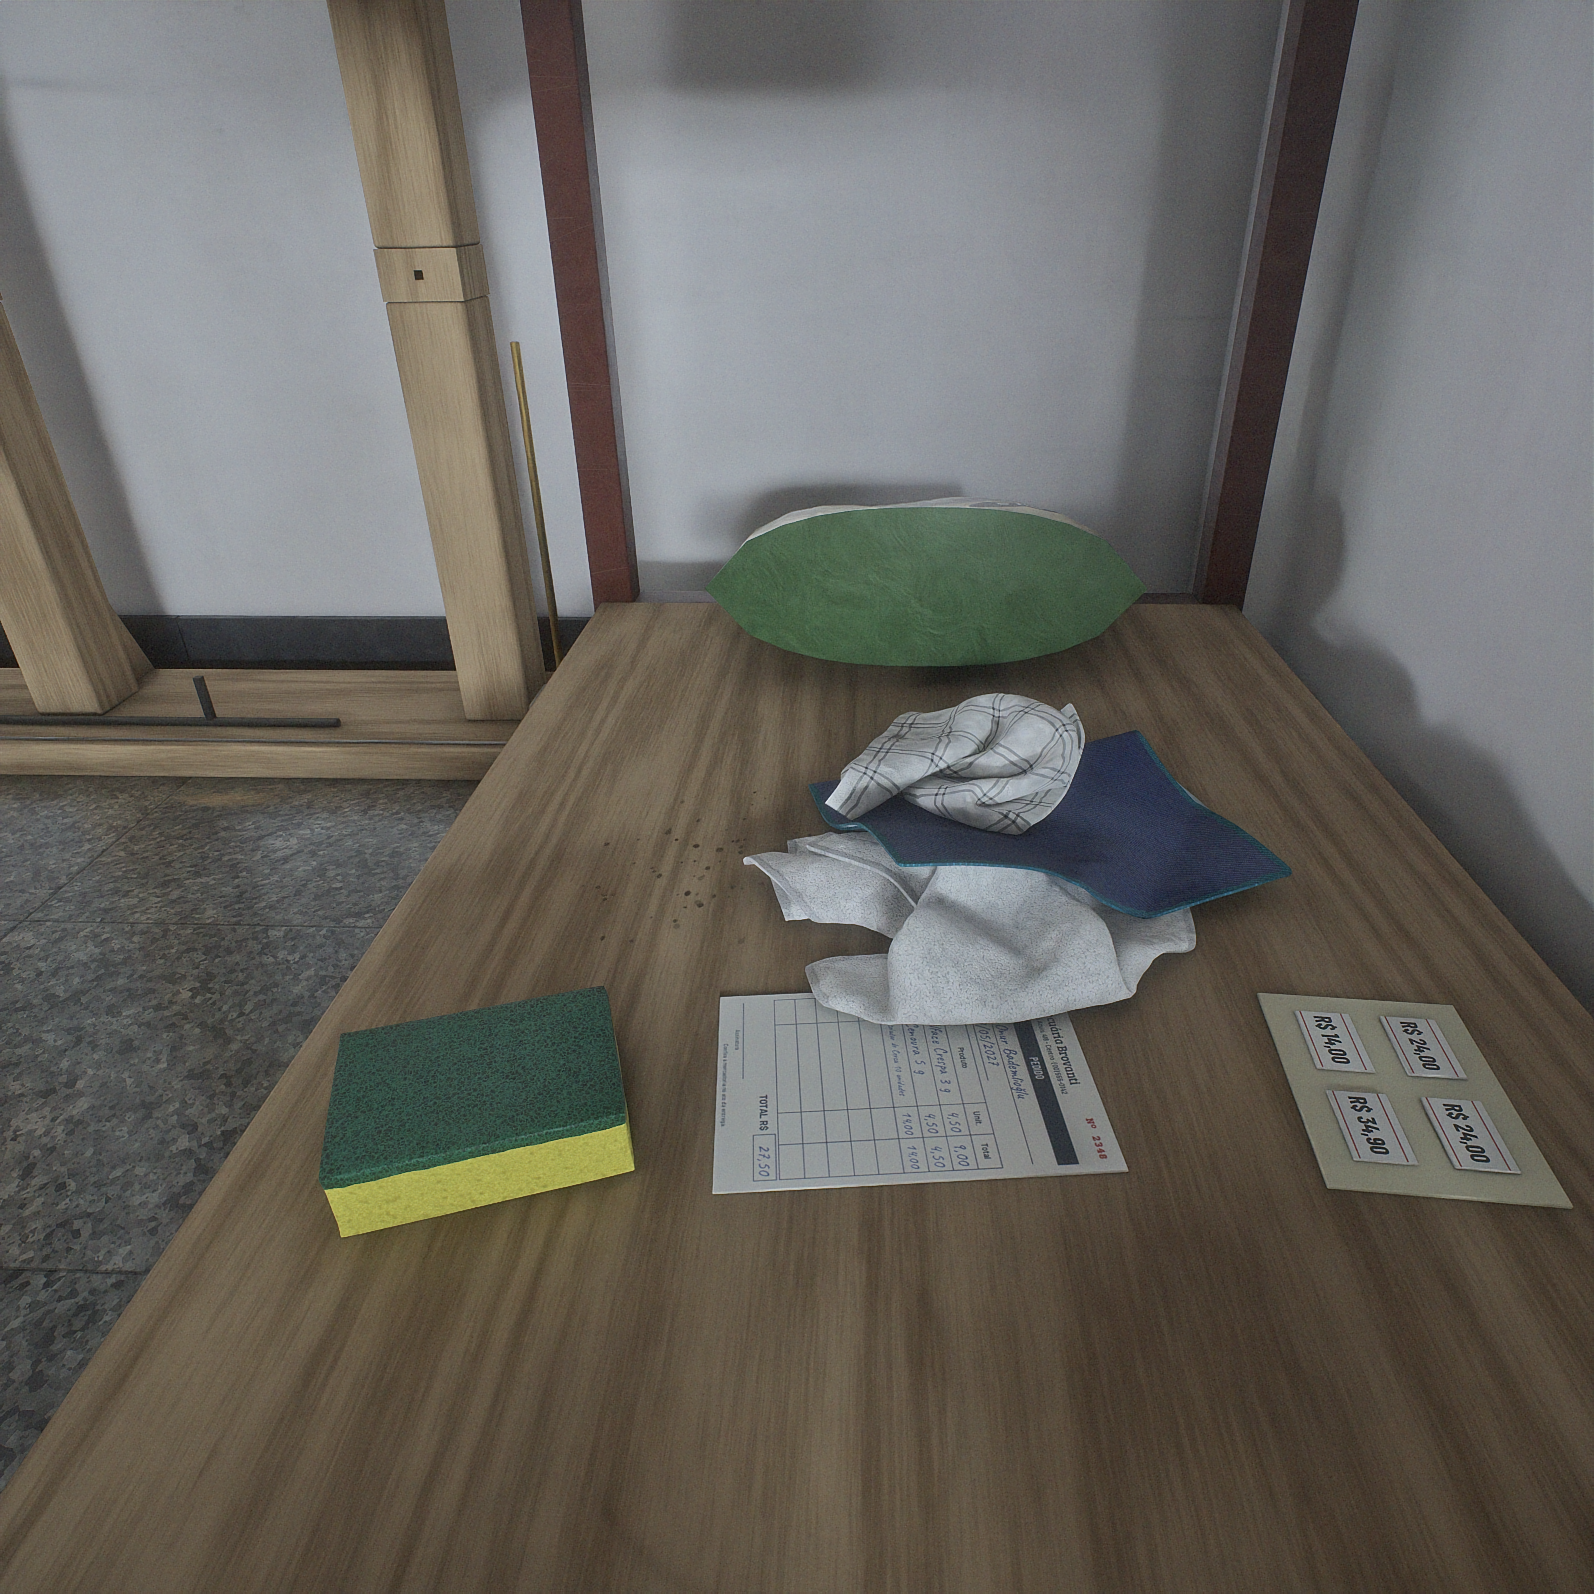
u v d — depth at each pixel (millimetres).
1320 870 545
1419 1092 409
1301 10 702
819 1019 451
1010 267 1054
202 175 1050
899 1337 326
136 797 1044
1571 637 541
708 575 1225
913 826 518
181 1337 330
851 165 1018
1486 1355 319
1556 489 554
